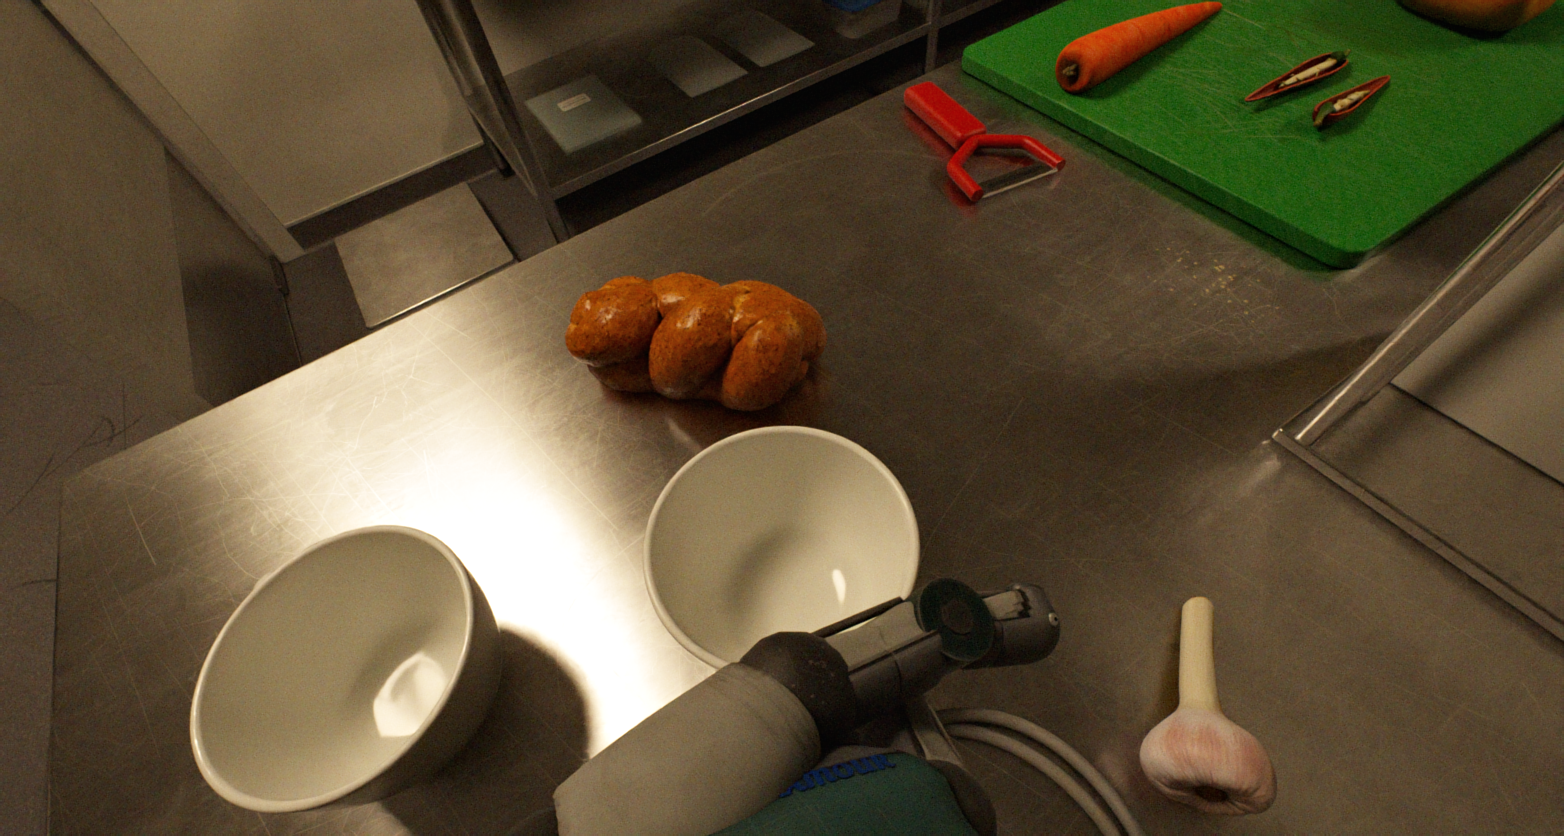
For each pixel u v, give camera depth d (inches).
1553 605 9.61
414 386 14.97
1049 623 5.42
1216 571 10.70
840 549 11.09
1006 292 14.69
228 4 60.59
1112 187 16.34
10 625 53.13
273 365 59.19
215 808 10.25
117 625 12.27
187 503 13.74
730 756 3.73
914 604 5.14
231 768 8.38
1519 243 7.87
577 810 3.51
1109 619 10.45
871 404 13.34
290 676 9.95
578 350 13.16
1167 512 11.37
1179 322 13.70
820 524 11.23
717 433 13.33
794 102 85.20
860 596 10.59
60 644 12.17
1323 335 13.13
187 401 43.27
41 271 35.92
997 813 9.13
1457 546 10.23
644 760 3.69
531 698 10.71
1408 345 9.36
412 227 72.54
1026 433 12.57
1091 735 9.55
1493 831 8.46
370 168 75.86
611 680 10.74
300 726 9.77
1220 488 11.51
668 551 9.86
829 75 69.76
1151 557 10.95
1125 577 10.81
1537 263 9.51
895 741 4.69
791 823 3.54
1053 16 20.44
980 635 5.10
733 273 15.97
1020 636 5.29
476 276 66.51
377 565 10.45
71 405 67.17
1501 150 14.88
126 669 11.74
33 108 44.88
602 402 14.11
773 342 12.10
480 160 81.84
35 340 73.86
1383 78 16.75
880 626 4.97
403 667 10.90
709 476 10.34
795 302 12.70
